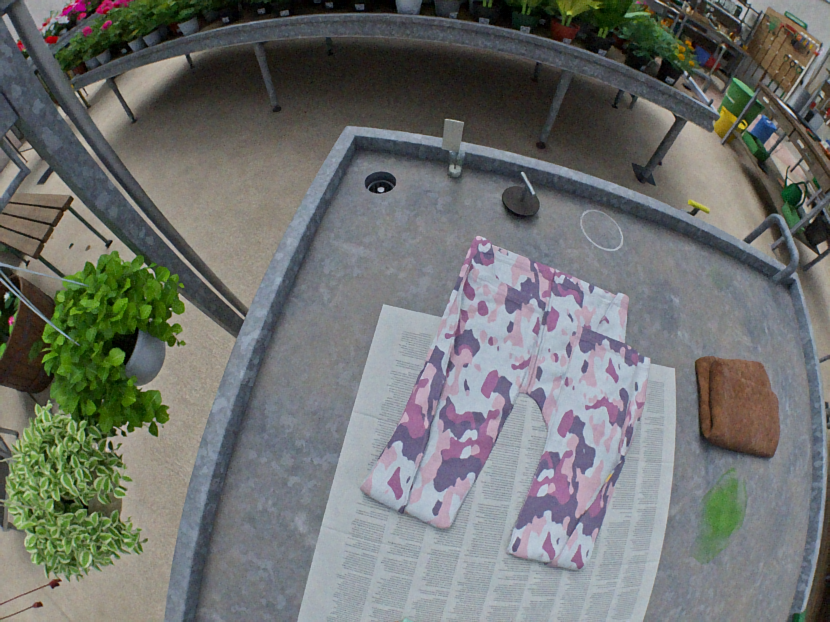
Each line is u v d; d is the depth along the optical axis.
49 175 1.792
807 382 0.359
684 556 0.267
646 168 1.503
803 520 0.230
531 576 0.284
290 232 0.444
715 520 0.282
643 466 0.334
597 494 0.317
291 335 0.413
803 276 1.367
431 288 0.445
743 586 0.213
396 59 2.122
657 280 0.458
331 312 0.428
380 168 0.546
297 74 2.043
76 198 1.577
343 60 2.128
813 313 1.223
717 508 0.290
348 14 1.138
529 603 0.268
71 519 0.209
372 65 2.072
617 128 1.833
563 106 1.894
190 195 1.493
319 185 0.484
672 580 0.254
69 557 0.182
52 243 1.401
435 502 0.320
